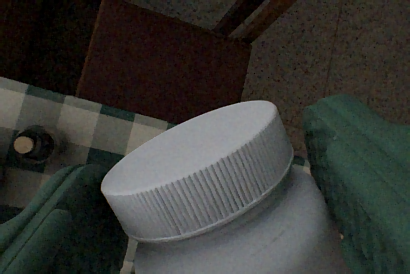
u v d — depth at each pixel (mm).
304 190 69
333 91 1375
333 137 50
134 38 679
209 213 54
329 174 61
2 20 791
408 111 1499
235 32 1248
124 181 64
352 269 52
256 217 60
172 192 53
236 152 53
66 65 1062
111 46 664
